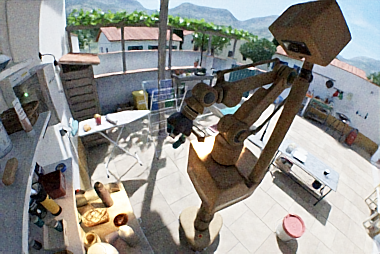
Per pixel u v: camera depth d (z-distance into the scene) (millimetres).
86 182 1630
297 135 3617
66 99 1717
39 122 442
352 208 1711
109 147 2514
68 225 422
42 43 893
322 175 1756
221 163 702
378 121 2842
